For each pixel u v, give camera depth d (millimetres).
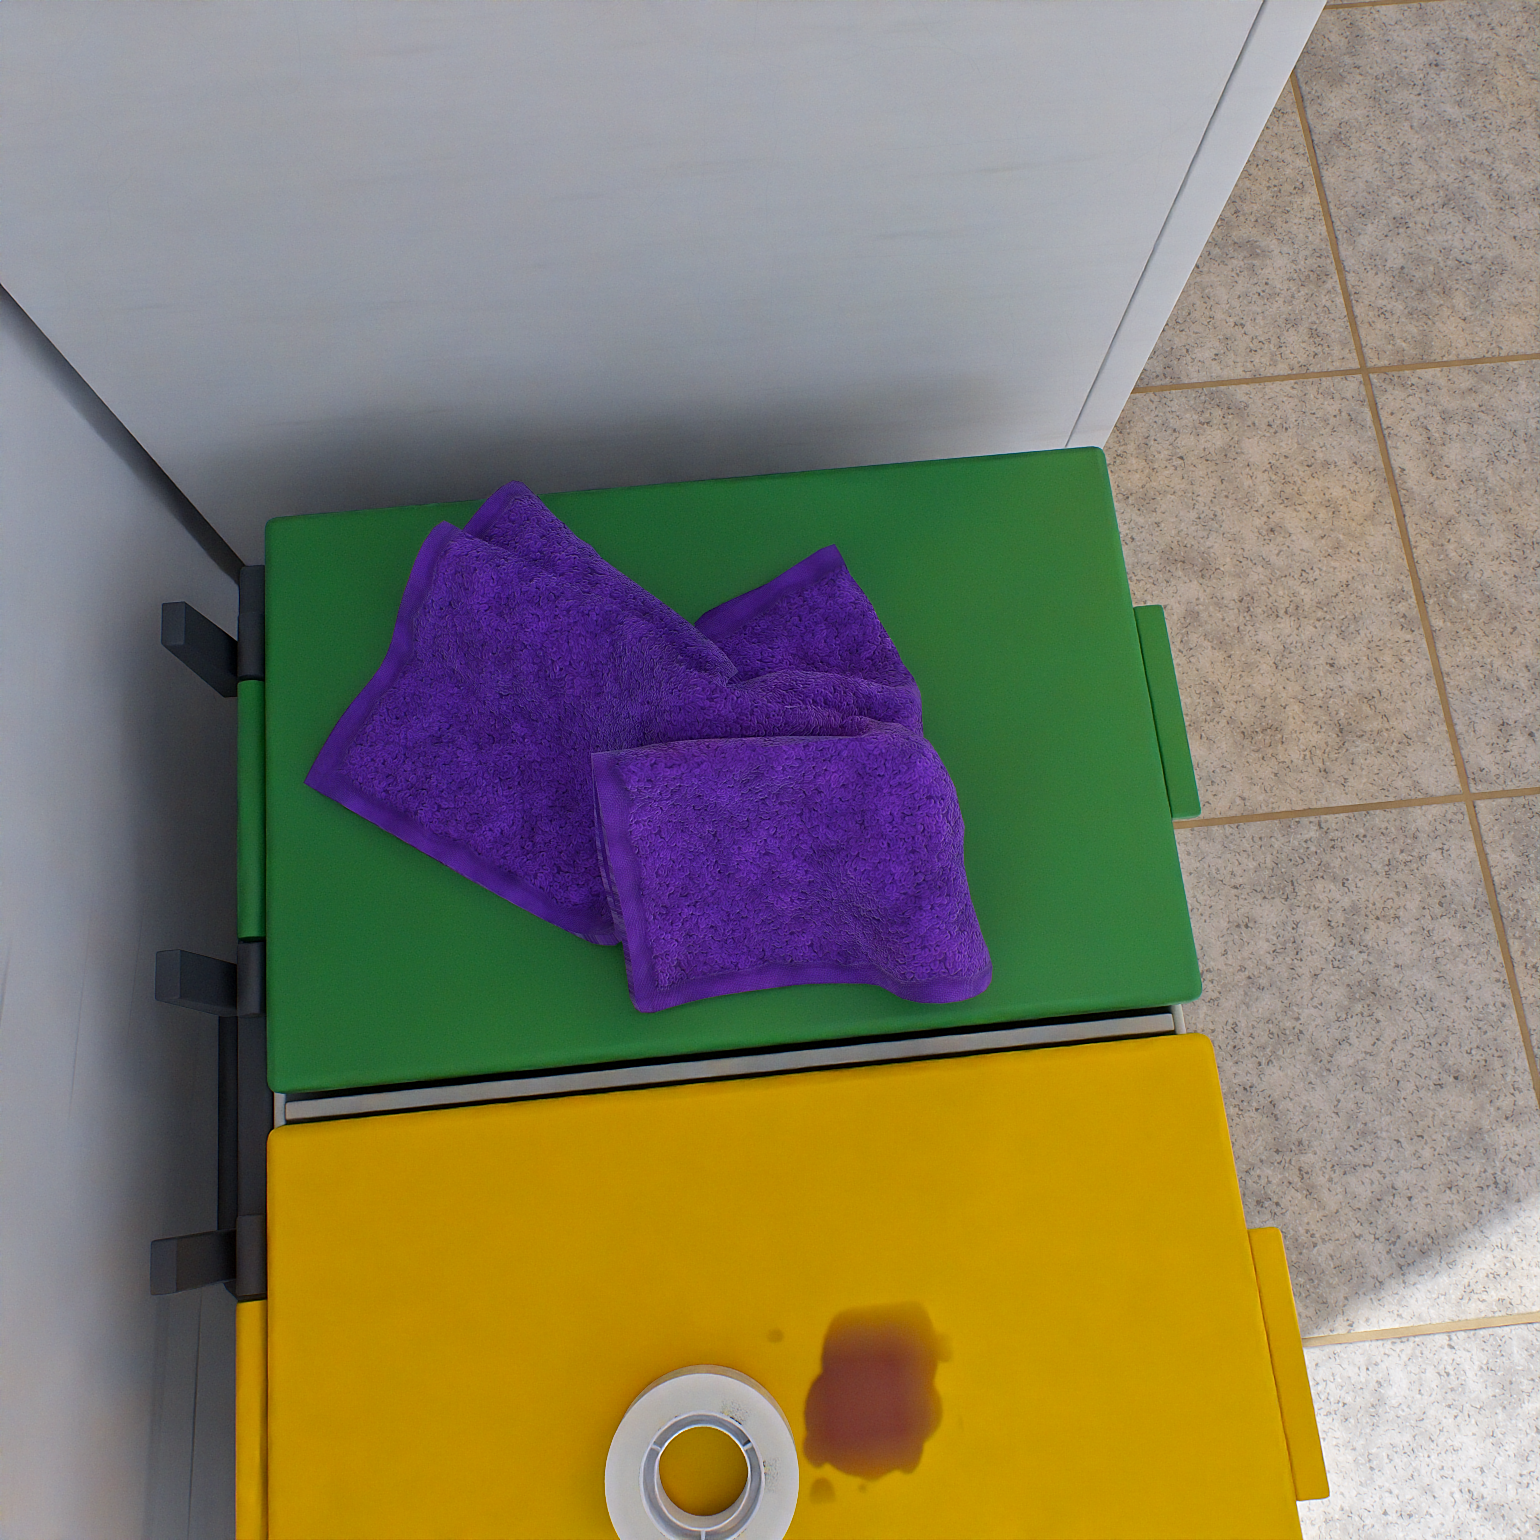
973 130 402
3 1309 395
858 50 368
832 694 453
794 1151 442
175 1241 415
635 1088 485
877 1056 466
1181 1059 451
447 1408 421
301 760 475
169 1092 523
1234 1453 419
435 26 347
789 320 486
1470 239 1072
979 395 549
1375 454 1022
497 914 462
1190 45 378
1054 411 567
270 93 362
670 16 351
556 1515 413
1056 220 446
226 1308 558
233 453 535
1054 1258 434
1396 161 1091
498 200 411
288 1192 438
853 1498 415
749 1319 428
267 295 443
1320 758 959
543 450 556
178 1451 501
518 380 505
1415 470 1019
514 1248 434
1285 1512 415
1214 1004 913
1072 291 486
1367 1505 834
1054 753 478
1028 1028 469
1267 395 1034
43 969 436
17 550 445
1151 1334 428
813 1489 416
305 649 486
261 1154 455
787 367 515
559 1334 427
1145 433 1025
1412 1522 832
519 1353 425
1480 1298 866
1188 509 1009
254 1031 466
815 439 570
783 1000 455
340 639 487
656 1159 441
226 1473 542
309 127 375
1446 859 941
